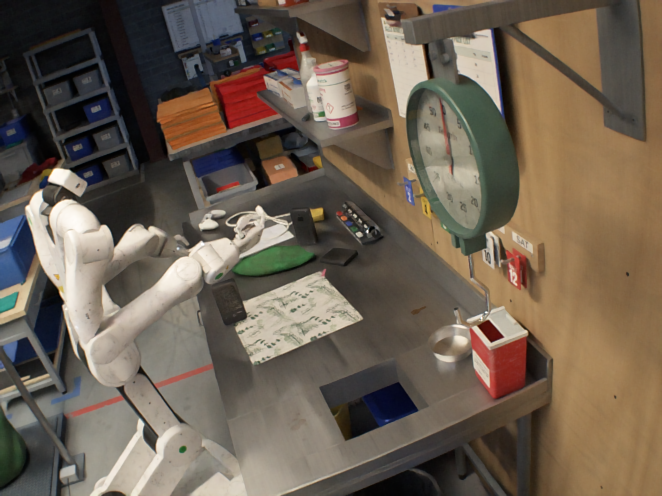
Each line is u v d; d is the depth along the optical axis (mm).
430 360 1513
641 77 712
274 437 1392
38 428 2873
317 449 1328
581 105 876
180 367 3202
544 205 1099
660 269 817
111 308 1565
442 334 1573
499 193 643
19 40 6071
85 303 1329
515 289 1345
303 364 1620
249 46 7000
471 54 1091
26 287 3134
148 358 3347
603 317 1016
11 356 3400
